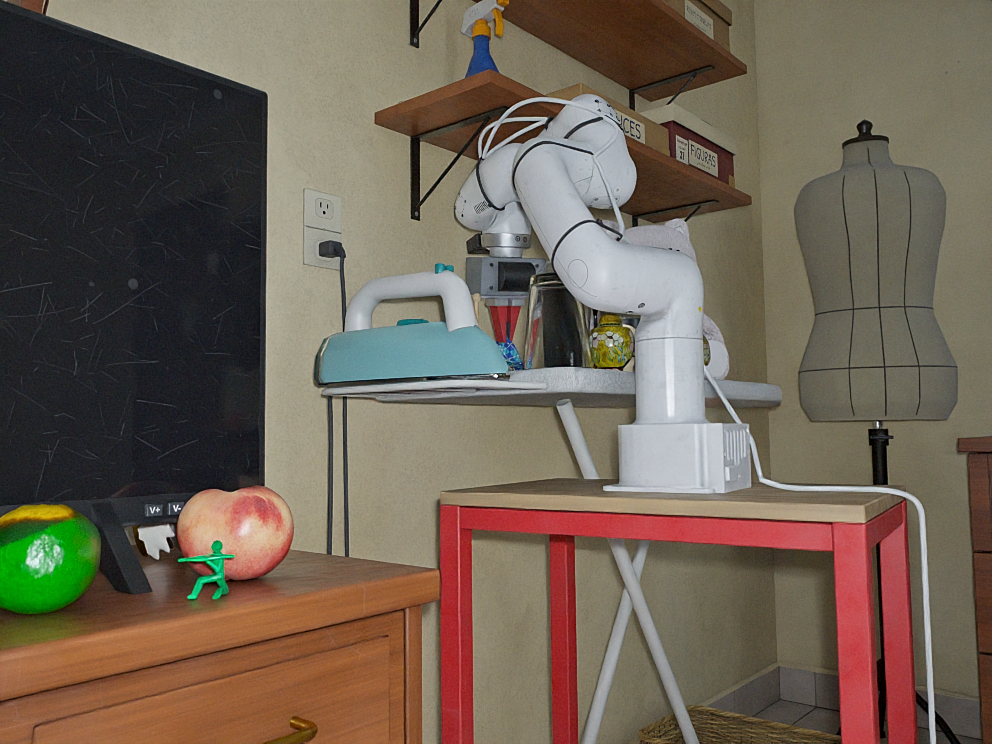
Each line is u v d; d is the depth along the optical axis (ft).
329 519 3.714
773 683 7.905
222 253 2.702
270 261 3.931
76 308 2.343
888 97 7.645
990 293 7.043
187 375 2.586
